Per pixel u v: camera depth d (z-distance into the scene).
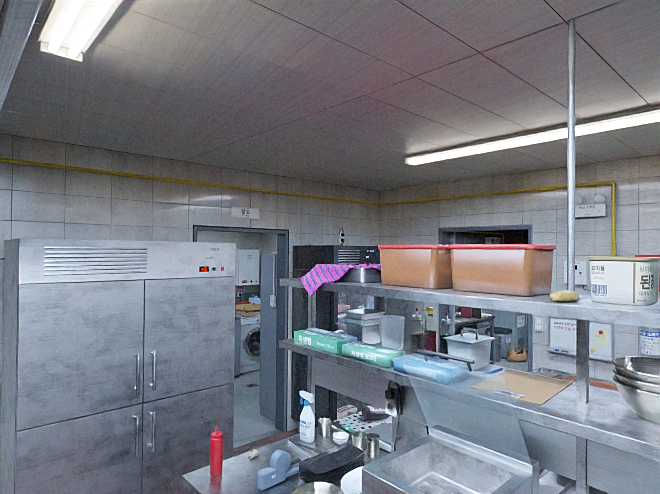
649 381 1.139
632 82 1.877
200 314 2.884
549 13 1.344
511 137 2.713
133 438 2.593
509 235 8.321
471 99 2.102
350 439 2.252
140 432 2.621
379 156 3.382
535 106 2.194
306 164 3.717
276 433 4.298
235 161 3.623
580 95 2.036
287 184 4.357
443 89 1.976
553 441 1.389
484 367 1.723
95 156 3.172
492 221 4.211
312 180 4.563
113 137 2.879
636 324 1.068
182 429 2.799
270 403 4.647
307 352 2.034
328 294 3.965
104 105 2.239
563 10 1.326
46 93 2.072
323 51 1.611
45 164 2.917
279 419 4.377
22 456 2.224
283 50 1.606
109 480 2.503
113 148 3.193
